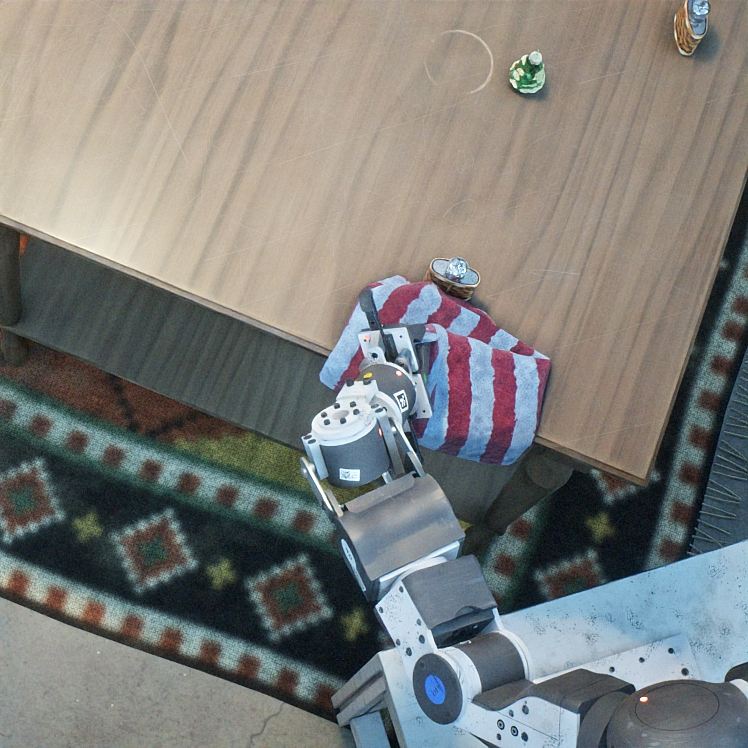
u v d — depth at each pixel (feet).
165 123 6.338
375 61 6.396
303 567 8.352
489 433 5.964
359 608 8.292
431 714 4.903
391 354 5.514
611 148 6.286
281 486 8.467
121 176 6.282
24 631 8.302
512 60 6.390
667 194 6.232
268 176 6.273
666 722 4.244
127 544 8.398
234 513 8.433
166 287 6.176
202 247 6.200
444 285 6.042
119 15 6.464
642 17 6.434
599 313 6.108
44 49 6.429
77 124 6.342
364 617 8.279
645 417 5.998
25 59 6.419
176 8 6.469
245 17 6.454
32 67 6.409
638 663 6.641
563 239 6.189
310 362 7.979
